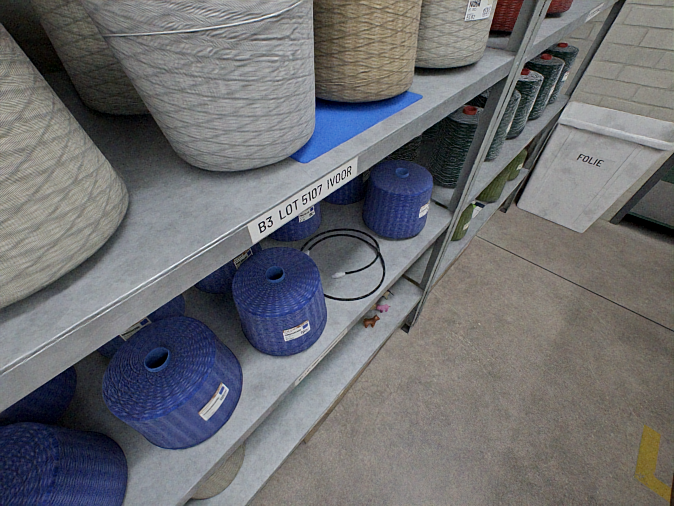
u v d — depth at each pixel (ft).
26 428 1.293
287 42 0.781
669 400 4.048
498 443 3.723
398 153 3.469
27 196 0.597
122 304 0.718
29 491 1.147
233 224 0.874
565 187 5.860
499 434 3.787
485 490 3.421
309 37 0.864
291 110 0.915
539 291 5.237
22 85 0.593
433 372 4.310
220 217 0.895
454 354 4.487
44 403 1.649
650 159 4.810
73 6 1.040
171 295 0.814
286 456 2.793
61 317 0.671
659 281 5.359
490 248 5.940
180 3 0.622
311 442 3.745
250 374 1.934
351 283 2.416
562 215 6.207
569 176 5.703
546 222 6.434
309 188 1.022
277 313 1.655
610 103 5.424
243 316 1.761
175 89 0.769
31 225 0.612
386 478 3.498
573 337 4.656
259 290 1.746
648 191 5.709
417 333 4.722
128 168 1.082
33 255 0.631
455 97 1.549
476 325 4.806
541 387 4.163
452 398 4.074
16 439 1.263
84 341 0.694
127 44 0.708
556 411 3.960
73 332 0.664
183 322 1.620
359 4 1.105
